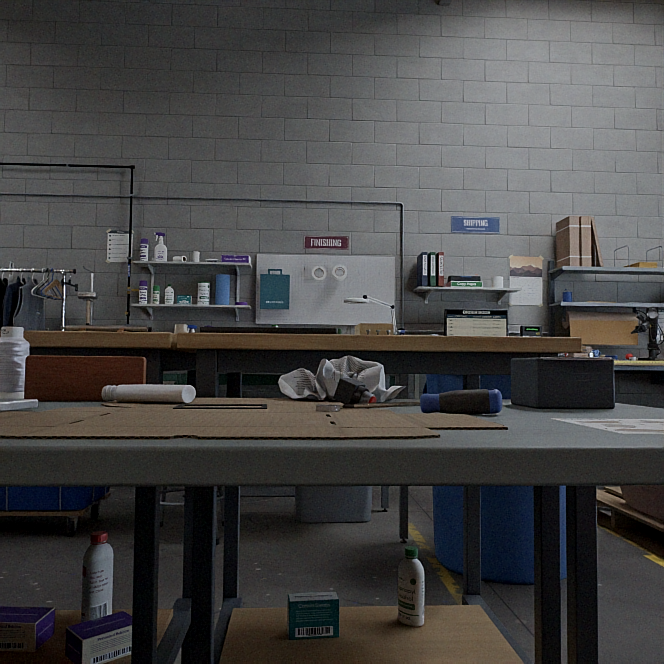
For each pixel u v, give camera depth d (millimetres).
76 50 5420
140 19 5468
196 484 453
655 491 2924
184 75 5465
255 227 5430
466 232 5533
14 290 4811
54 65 5402
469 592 1722
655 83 5719
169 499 3809
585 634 1064
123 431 522
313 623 1394
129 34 5456
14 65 5383
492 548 2386
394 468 461
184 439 495
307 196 5471
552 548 1209
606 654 1798
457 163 5567
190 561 1682
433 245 5515
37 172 5345
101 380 984
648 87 5713
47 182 5346
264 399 1024
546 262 5565
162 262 5145
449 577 2447
